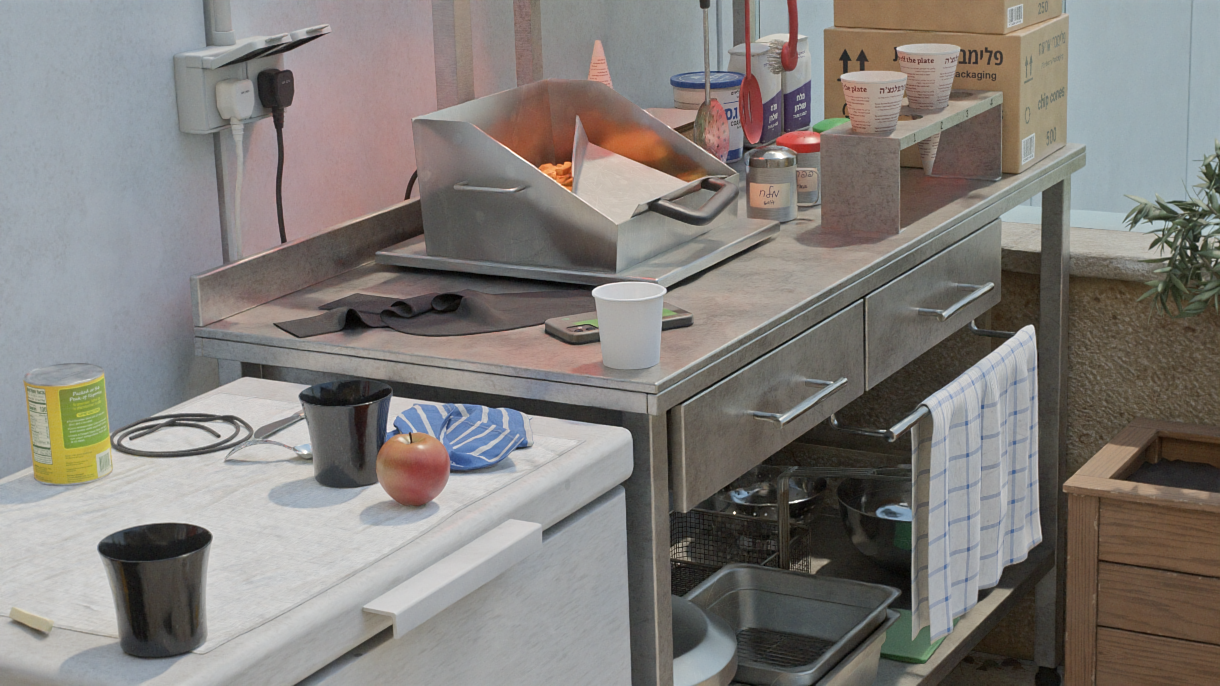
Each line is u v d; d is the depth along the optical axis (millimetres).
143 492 2216
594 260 2757
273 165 2847
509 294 2748
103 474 2260
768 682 2954
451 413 2341
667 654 2498
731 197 2861
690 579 3604
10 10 2428
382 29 3021
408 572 2027
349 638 1956
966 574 3115
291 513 2145
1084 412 3704
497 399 2546
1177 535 3285
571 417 2504
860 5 3402
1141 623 3345
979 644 3899
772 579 3265
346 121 2971
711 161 3014
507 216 2801
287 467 2276
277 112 2743
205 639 1848
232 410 2470
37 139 2482
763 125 3584
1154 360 3626
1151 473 3527
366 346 2553
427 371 2513
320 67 2911
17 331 2485
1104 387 3676
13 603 1949
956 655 3321
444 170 2830
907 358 2993
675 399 2416
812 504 3681
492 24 3253
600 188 2889
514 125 3038
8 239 2459
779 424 2564
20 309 2485
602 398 2411
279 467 2277
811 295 2704
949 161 3346
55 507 2182
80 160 2544
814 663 2942
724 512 3592
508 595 2189
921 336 3029
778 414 2584
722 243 2881
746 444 2589
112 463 2306
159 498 2198
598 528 2332
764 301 2684
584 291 2750
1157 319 3605
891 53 3381
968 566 3113
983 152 3317
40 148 2488
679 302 2693
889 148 2973
